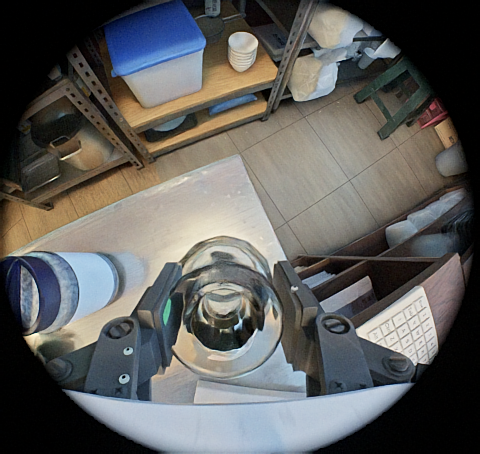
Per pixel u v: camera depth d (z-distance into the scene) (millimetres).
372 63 1141
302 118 1198
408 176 1204
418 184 1203
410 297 270
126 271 263
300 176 1149
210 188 285
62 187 909
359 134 1214
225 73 836
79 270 186
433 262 347
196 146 1130
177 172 1104
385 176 1190
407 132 1249
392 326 261
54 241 261
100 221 269
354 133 1212
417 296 270
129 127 772
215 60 843
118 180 1077
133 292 260
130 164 1092
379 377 51
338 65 1113
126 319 67
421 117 1202
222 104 1011
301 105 1210
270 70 854
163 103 796
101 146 830
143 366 64
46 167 890
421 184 1205
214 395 234
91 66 965
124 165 1089
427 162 1232
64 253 194
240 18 889
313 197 1138
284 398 239
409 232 900
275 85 895
